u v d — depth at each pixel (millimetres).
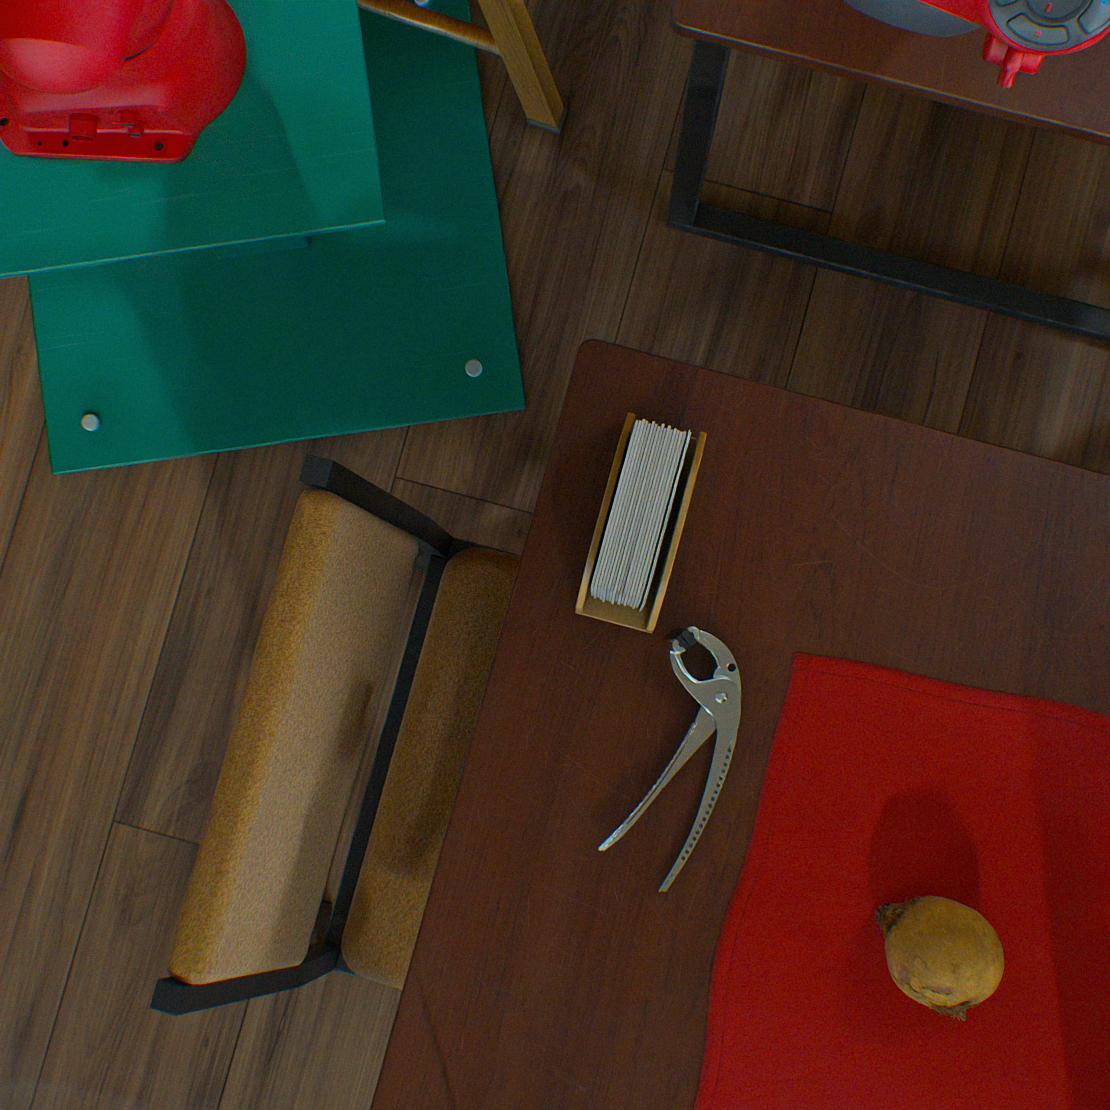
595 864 1630
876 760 1634
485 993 1622
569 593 1648
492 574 1941
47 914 2374
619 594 1524
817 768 1633
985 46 1371
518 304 2430
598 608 1640
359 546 1626
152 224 1867
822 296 2427
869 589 1646
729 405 1660
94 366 2416
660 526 1526
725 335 2424
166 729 2391
